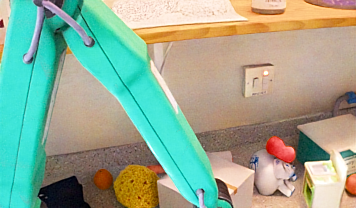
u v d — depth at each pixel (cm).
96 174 92.4
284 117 111.9
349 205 83.7
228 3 69.8
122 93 39.6
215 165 84.1
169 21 66.5
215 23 67.0
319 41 103.5
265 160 88.5
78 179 98.1
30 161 41.5
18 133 39.8
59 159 97.6
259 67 99.5
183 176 45.2
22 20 34.5
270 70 100.7
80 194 86.3
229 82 102.1
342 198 86.1
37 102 38.4
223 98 103.8
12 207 43.7
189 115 103.5
